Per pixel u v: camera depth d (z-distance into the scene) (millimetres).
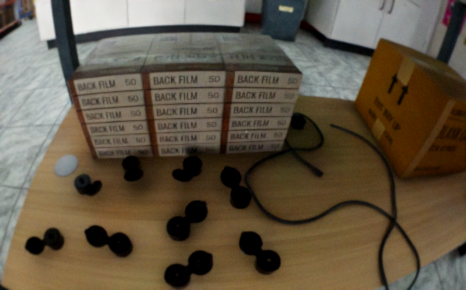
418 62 419
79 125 501
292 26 1645
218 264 318
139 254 312
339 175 467
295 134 550
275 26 1646
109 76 327
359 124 615
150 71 342
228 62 384
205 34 487
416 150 417
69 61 523
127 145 426
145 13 1396
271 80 383
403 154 461
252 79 377
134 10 1364
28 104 894
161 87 359
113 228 335
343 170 479
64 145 448
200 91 377
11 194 537
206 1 1403
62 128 487
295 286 298
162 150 449
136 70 343
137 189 397
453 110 337
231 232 359
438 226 372
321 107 652
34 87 1012
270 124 449
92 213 347
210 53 407
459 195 440
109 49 407
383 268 306
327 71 1397
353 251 341
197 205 364
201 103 394
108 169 420
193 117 409
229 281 300
